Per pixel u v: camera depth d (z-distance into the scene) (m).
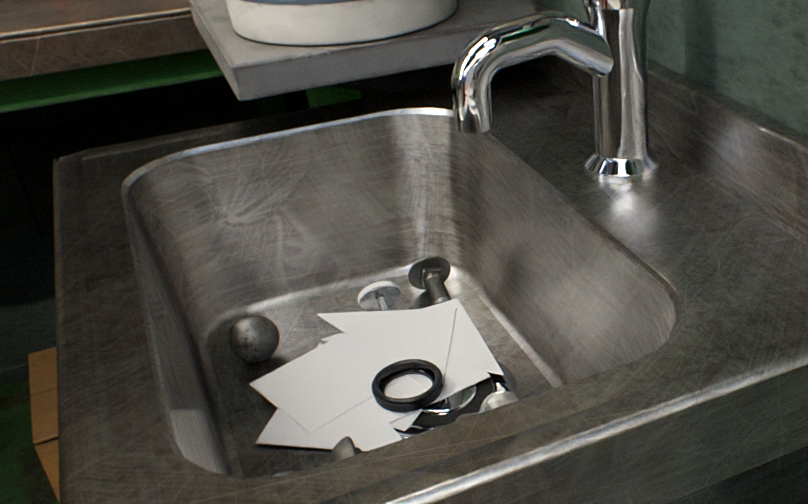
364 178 0.682
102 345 0.417
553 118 0.649
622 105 0.534
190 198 0.629
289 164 0.654
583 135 0.620
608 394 0.373
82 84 0.881
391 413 0.561
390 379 0.582
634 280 0.474
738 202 0.523
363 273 0.707
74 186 0.571
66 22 0.822
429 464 0.341
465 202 0.688
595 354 0.533
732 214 0.510
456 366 0.597
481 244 0.678
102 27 0.830
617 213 0.516
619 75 0.525
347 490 0.330
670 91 0.566
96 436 0.360
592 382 0.381
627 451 0.361
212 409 0.567
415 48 0.673
